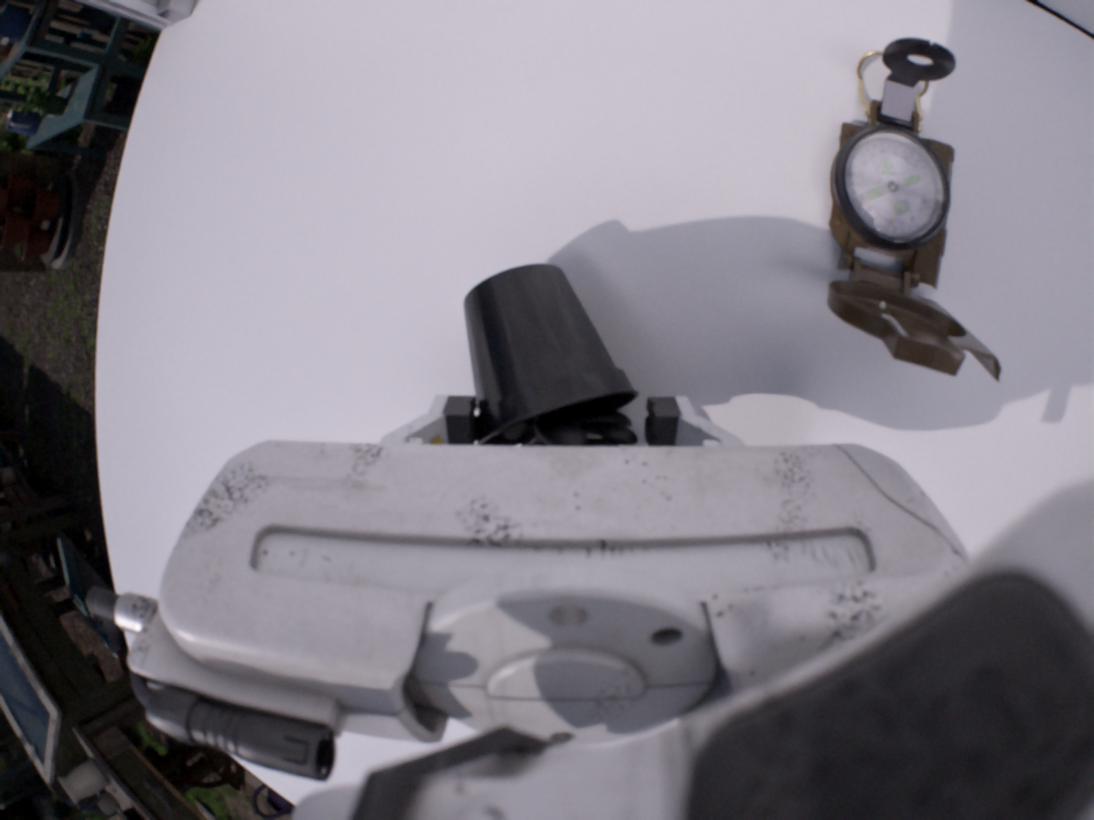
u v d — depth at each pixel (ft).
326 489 0.394
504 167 0.732
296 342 0.898
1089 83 0.396
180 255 1.005
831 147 0.583
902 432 0.601
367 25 0.777
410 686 0.314
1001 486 0.554
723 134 0.628
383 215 0.806
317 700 0.270
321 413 0.897
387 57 0.771
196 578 0.292
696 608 0.282
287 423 0.930
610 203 0.691
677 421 0.567
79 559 5.518
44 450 7.205
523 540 0.354
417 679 0.303
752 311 0.651
